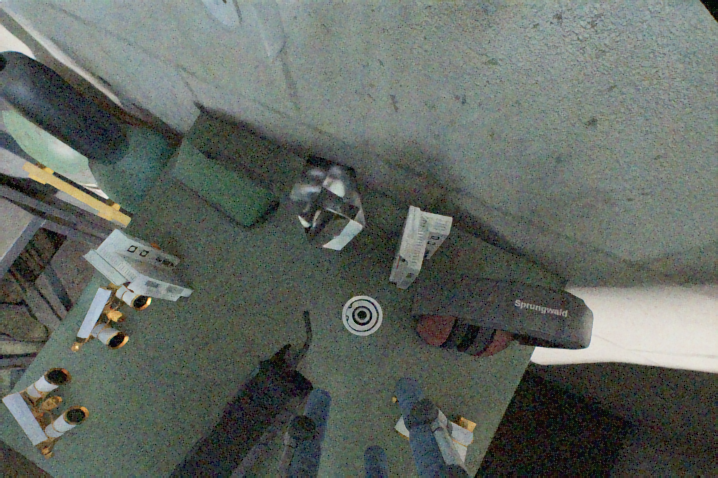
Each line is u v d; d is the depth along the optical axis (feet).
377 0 0.662
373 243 1.301
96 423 1.291
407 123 0.943
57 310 4.367
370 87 0.886
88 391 1.317
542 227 1.082
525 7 0.551
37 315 4.382
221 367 1.278
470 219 1.276
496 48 0.629
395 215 1.312
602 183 0.798
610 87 0.599
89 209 3.734
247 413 0.979
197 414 1.256
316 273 1.304
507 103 0.722
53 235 5.063
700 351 1.363
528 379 4.020
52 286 4.435
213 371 1.278
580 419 3.891
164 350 1.314
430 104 0.833
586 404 3.912
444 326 0.939
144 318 1.347
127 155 1.848
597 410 3.891
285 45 0.908
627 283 1.148
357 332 1.114
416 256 0.957
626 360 1.893
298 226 1.347
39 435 1.194
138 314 1.353
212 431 0.980
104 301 1.249
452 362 1.193
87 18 1.392
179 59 1.289
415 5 0.633
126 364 1.320
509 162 0.882
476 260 1.248
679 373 1.691
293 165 1.398
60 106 1.471
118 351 1.333
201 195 1.196
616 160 0.725
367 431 1.182
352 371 1.224
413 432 0.425
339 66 0.873
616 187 0.790
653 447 3.487
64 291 4.405
